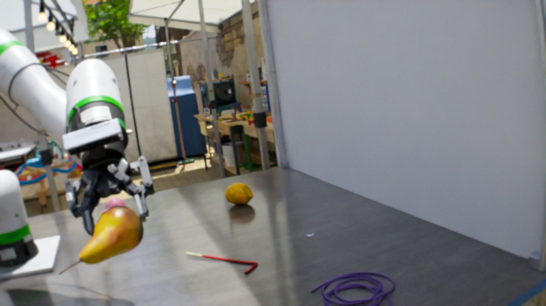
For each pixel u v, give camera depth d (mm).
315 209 1303
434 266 836
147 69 6347
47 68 911
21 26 3695
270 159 5649
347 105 1355
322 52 1436
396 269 853
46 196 2408
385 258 912
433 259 867
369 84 1221
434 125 998
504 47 754
